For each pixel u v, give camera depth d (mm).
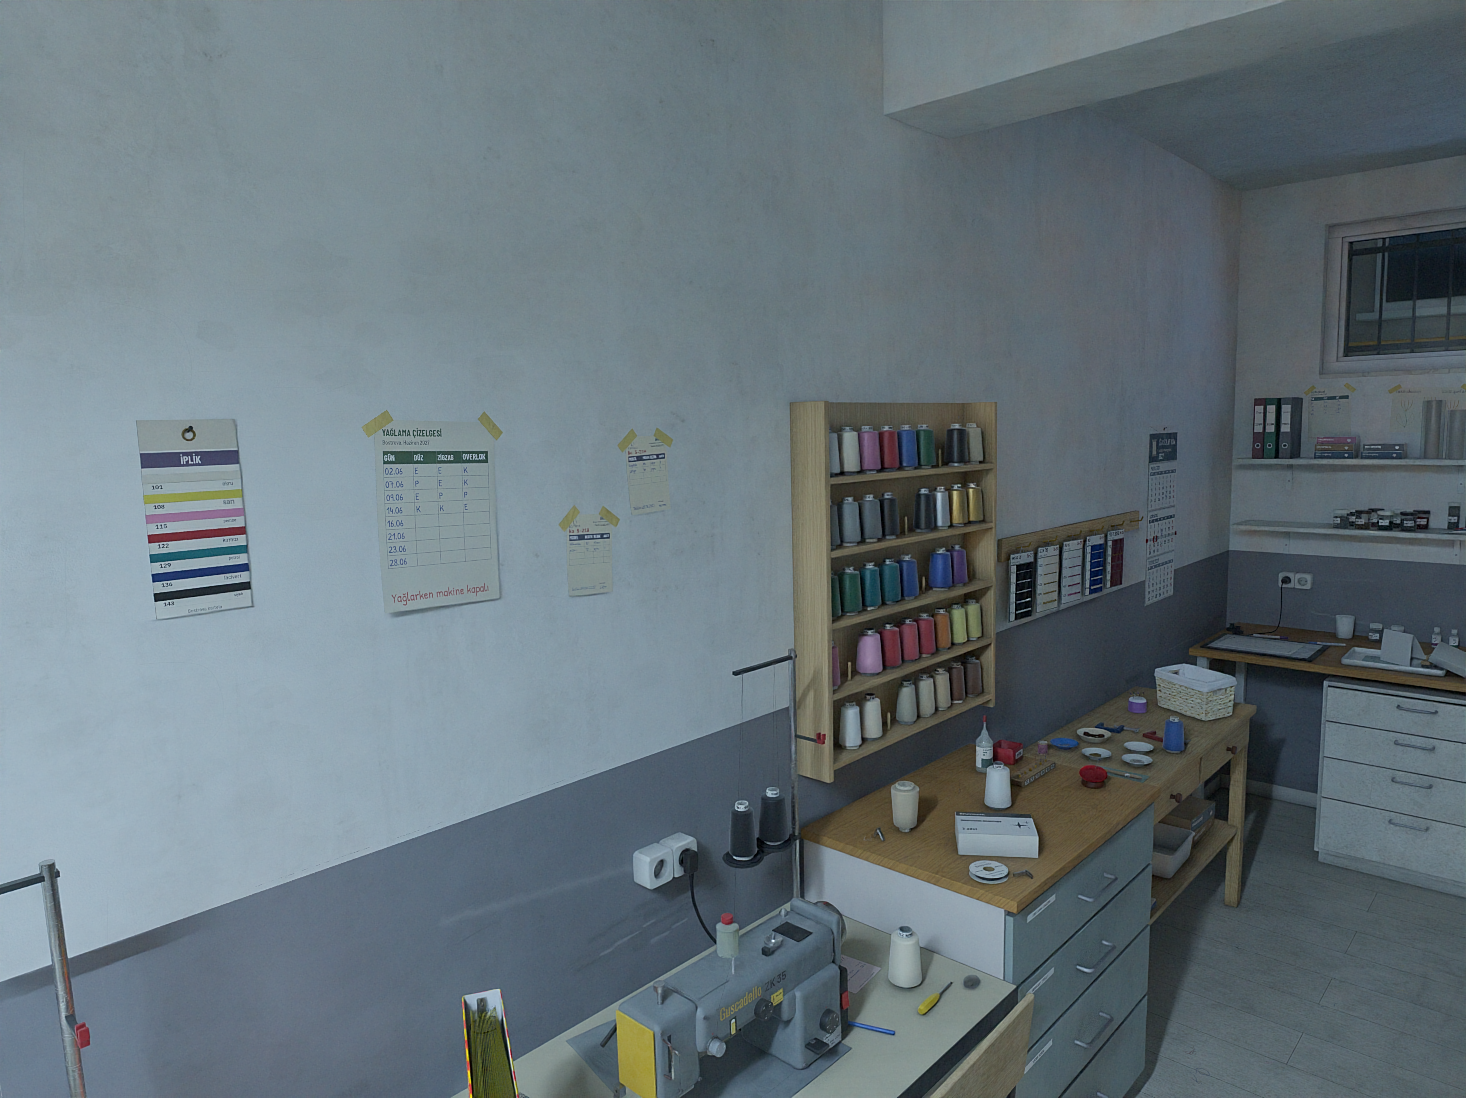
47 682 1164
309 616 1395
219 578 1299
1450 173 3866
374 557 1462
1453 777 3531
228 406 1295
